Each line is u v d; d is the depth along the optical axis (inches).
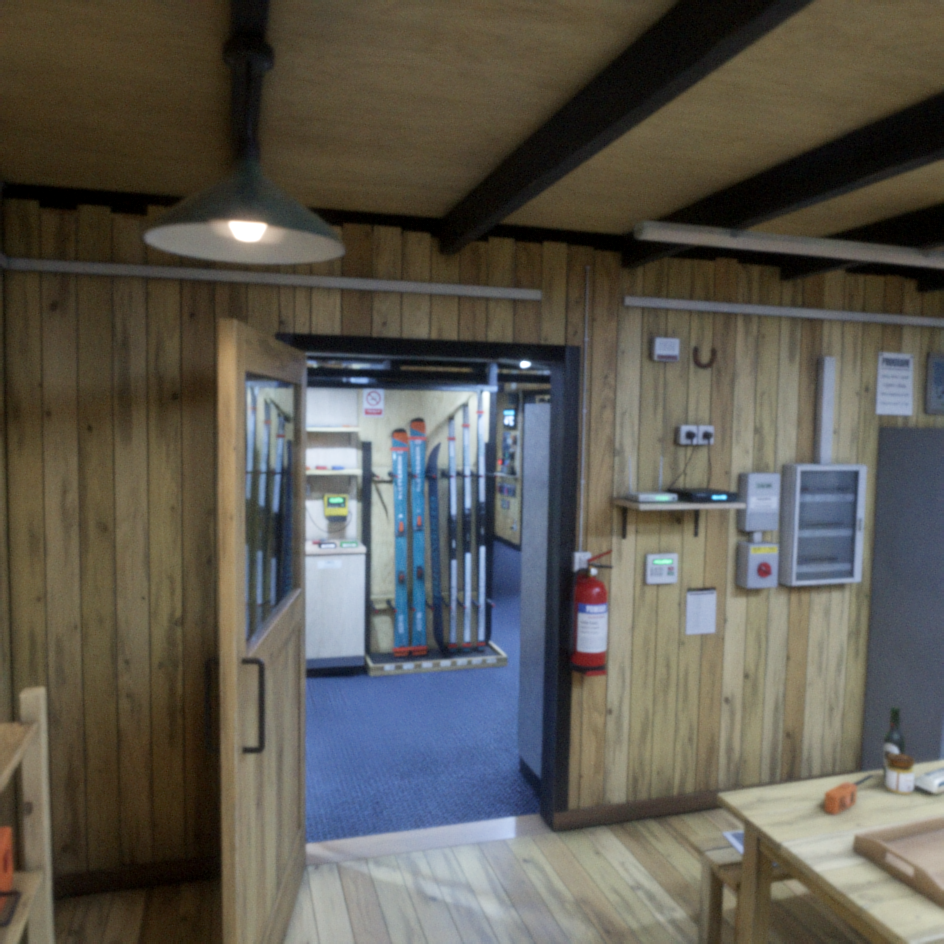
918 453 143.47
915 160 76.29
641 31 63.32
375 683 213.93
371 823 140.34
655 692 142.40
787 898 119.20
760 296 142.99
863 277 149.05
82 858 117.01
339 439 229.40
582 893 120.05
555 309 132.11
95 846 117.40
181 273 114.73
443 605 242.70
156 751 118.97
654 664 142.01
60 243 110.78
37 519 112.31
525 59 68.83
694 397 140.56
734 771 148.35
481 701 202.08
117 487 115.05
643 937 109.81
